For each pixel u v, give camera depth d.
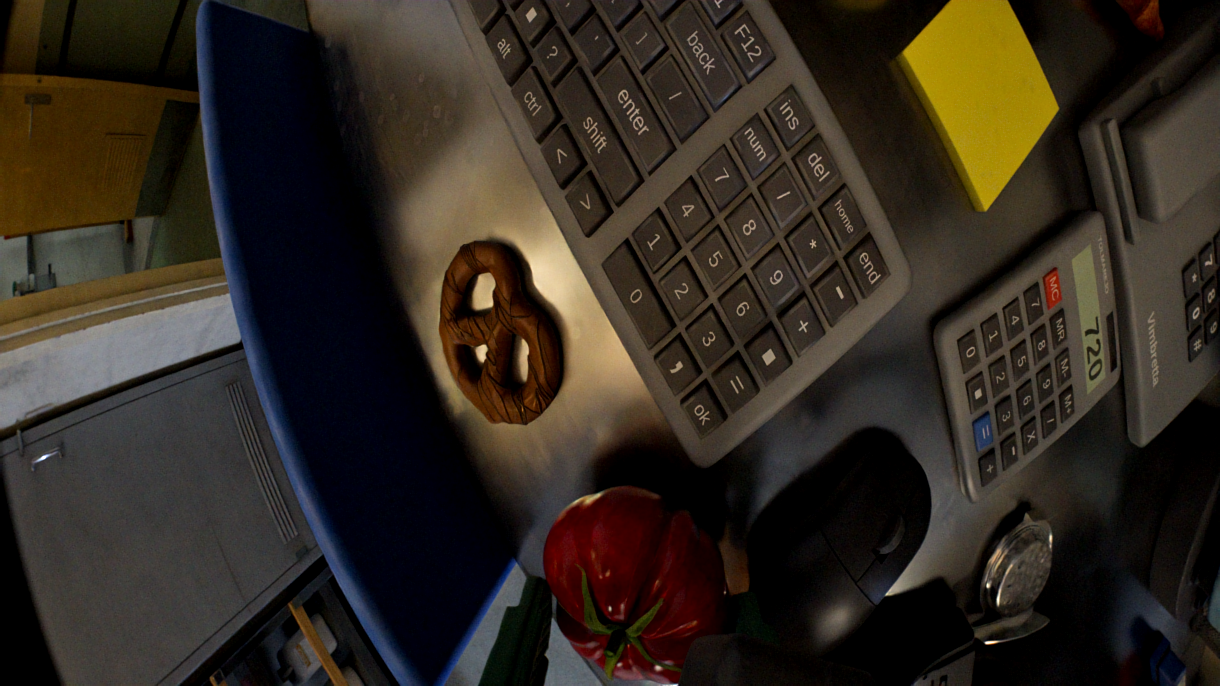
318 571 1.180
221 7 0.154
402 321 0.231
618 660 0.171
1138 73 0.163
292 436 0.151
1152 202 0.144
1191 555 0.153
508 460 0.231
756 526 0.222
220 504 0.721
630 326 0.206
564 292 0.221
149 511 0.441
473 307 0.226
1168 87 0.144
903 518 0.186
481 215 0.222
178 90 0.917
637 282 0.198
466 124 0.219
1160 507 0.198
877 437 0.214
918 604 0.219
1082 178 0.193
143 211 1.003
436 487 0.237
